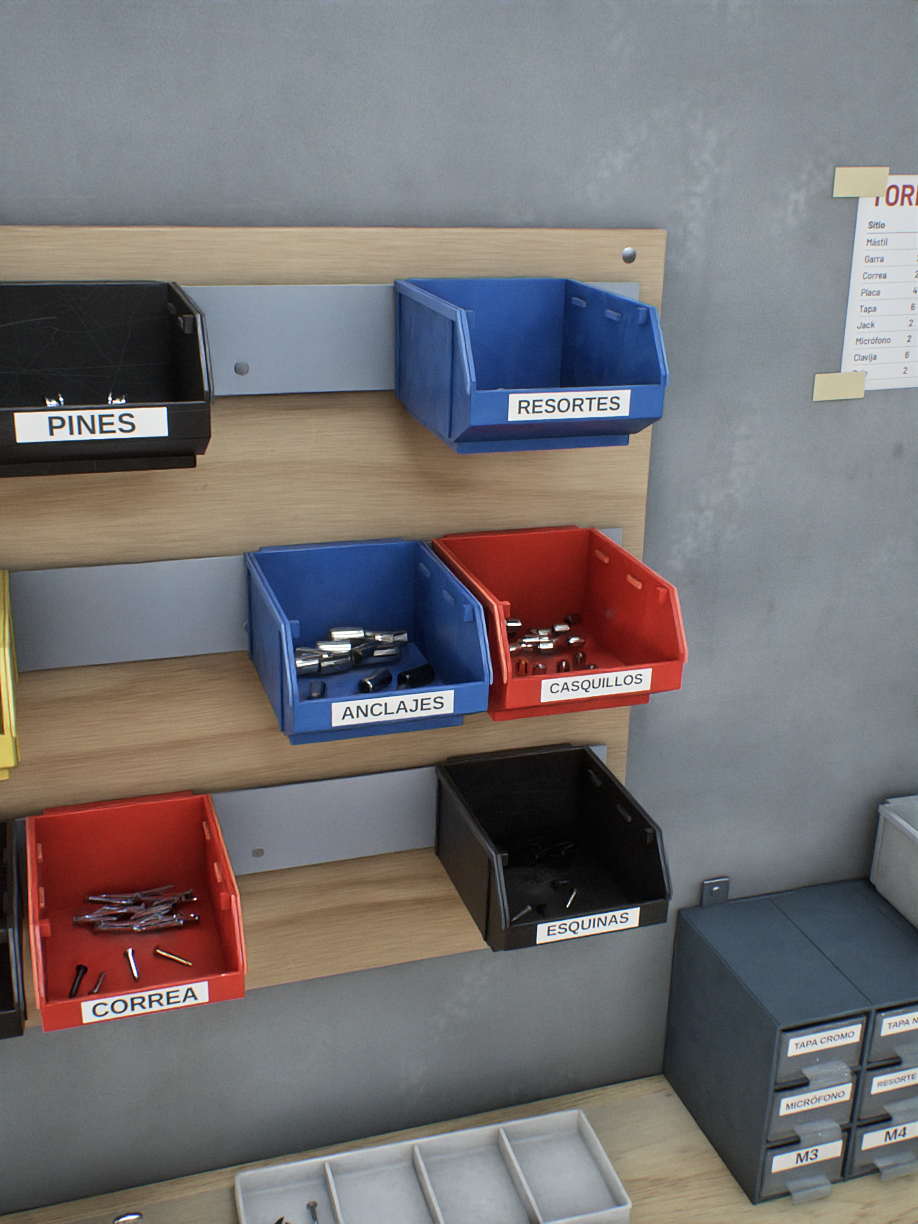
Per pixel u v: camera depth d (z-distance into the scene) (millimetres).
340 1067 941
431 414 693
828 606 940
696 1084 984
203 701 792
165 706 786
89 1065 874
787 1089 938
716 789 965
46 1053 860
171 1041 888
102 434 579
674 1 756
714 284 825
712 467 870
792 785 987
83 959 753
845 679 968
